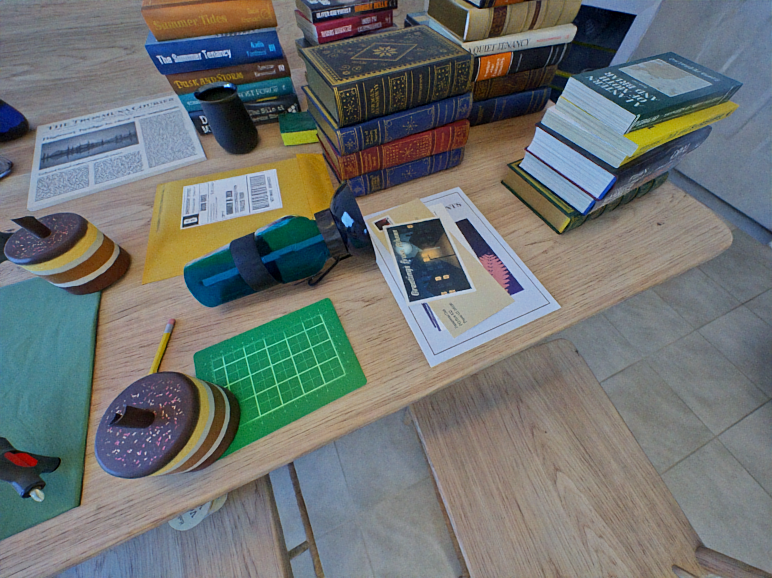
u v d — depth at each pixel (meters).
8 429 0.305
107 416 0.244
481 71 0.514
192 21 0.462
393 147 0.443
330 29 0.535
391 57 0.391
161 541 0.487
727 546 0.828
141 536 0.490
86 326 0.364
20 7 0.813
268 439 0.302
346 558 0.813
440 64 0.385
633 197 0.471
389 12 0.568
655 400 1.038
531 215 0.476
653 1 0.775
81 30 0.888
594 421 0.586
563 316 0.378
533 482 0.531
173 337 0.362
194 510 0.450
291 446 0.299
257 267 0.340
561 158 0.408
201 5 0.455
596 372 1.091
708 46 1.412
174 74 0.505
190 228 0.425
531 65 0.544
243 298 0.392
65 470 0.285
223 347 0.353
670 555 0.479
